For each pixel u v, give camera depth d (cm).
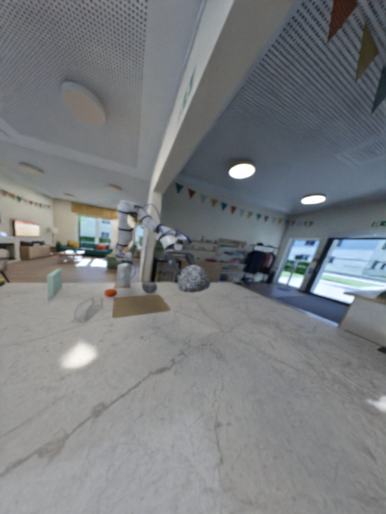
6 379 30.1
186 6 79.7
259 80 110.2
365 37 59.9
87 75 120.4
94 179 340.4
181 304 77.7
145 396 29.7
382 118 128.4
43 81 128.5
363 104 118.8
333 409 31.3
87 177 333.1
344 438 26.3
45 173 336.9
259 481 20.3
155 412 27.1
